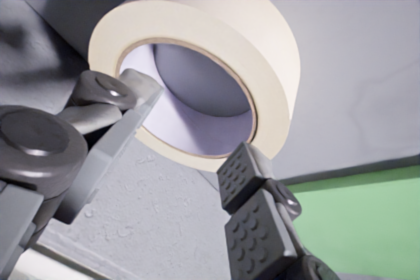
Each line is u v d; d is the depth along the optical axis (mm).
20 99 155
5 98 149
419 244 192
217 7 89
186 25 91
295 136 167
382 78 118
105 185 184
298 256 51
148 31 99
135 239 194
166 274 208
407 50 106
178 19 90
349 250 242
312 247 268
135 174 205
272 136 119
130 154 205
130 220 194
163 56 156
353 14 103
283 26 110
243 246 58
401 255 214
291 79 108
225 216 280
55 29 172
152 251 203
